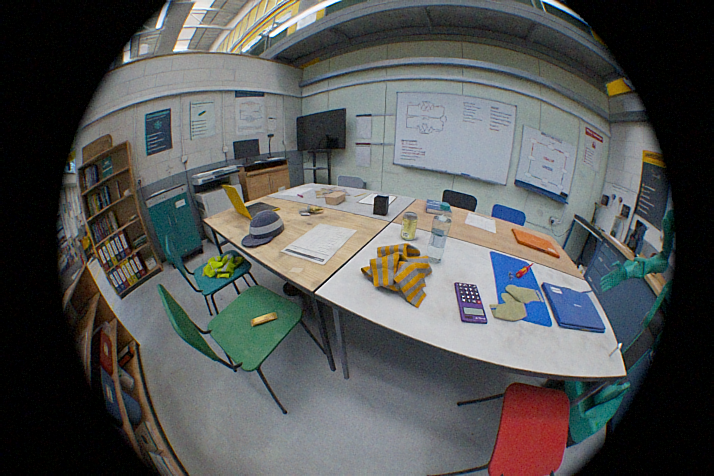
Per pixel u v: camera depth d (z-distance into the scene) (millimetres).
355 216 1000
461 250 710
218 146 1934
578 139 1046
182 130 1313
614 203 756
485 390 705
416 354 991
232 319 647
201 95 1302
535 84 1089
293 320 699
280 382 777
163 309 954
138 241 1048
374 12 1051
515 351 294
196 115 1397
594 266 937
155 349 610
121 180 694
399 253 495
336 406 702
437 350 345
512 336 333
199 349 291
